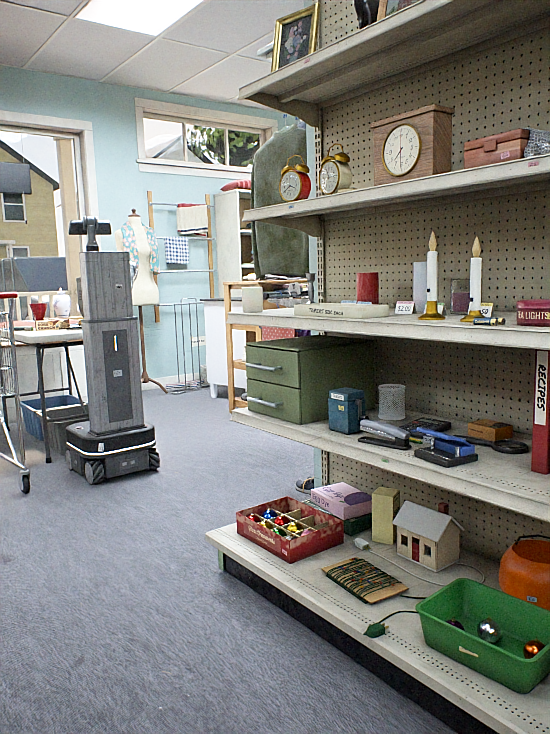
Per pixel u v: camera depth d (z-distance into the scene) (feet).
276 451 11.487
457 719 4.316
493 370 5.560
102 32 13.235
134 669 5.203
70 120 16.053
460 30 4.800
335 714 4.597
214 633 5.689
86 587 6.619
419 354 6.236
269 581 5.716
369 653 4.997
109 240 17.085
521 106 5.051
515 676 3.955
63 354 15.055
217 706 4.723
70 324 12.709
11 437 13.170
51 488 9.831
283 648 5.427
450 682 4.116
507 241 5.296
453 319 4.658
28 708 4.771
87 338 9.717
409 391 6.404
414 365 6.306
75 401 13.809
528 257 5.157
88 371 9.863
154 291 16.845
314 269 7.655
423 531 5.668
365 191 5.048
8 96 15.142
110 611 6.125
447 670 4.240
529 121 5.011
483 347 5.616
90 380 9.838
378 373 6.737
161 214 17.954
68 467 10.740
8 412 14.432
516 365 5.367
